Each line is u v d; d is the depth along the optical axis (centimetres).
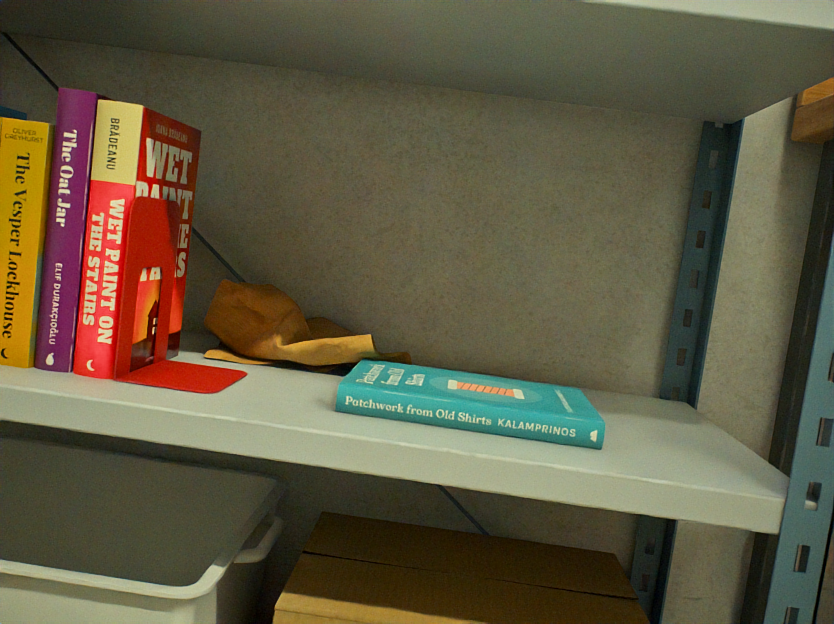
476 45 77.0
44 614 69.2
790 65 69.3
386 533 92.8
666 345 104.2
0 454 102.2
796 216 101.9
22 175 69.9
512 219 103.9
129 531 101.7
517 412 69.7
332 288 106.0
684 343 101.9
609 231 103.3
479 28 70.8
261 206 105.6
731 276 103.0
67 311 71.2
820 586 62.0
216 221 106.1
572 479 62.7
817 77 72.0
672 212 102.7
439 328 105.7
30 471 102.1
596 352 104.8
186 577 101.5
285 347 85.9
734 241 102.6
